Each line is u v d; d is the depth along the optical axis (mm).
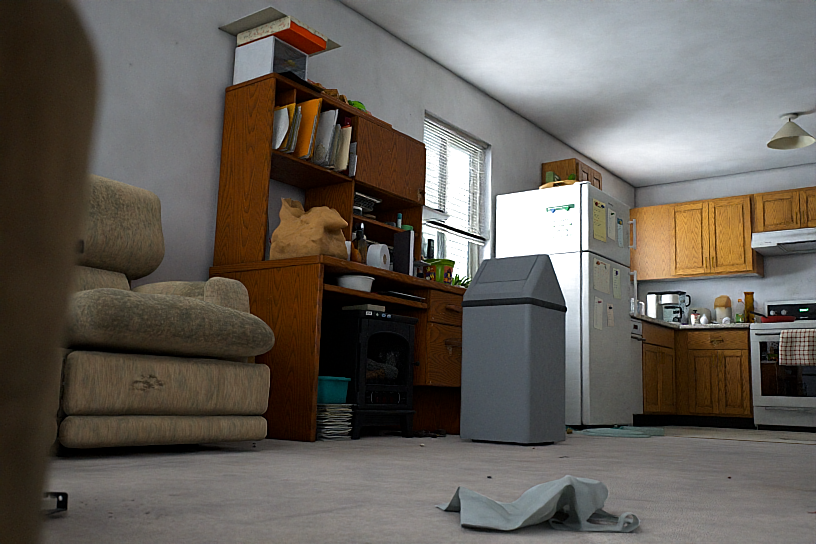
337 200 3925
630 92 5615
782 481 2064
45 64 151
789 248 6882
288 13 4101
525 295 3286
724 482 1985
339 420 3203
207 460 2113
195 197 3529
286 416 3103
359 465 2116
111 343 2070
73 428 1969
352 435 3280
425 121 5226
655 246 7574
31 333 146
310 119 3616
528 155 6213
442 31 4772
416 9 4510
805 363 6237
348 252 3478
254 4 3907
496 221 5660
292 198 4031
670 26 4612
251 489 1531
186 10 3561
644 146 6788
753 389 6525
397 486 1663
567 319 5202
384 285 3693
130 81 3296
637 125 6279
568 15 4521
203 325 2233
